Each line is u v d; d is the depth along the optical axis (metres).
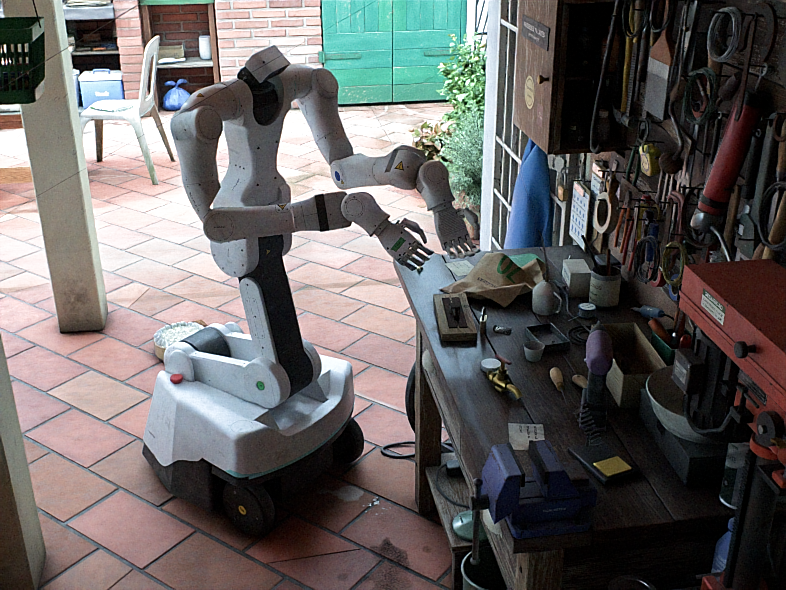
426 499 2.955
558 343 2.335
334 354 3.922
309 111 2.700
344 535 2.877
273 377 2.777
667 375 1.987
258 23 7.378
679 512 1.767
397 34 7.579
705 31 2.055
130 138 6.967
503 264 2.689
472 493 2.178
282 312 2.801
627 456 1.932
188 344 3.018
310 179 6.050
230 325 3.144
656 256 2.187
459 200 5.024
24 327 4.172
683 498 1.805
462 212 2.437
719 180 1.883
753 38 1.740
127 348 3.984
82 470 3.194
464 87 6.048
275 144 2.624
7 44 1.905
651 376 1.953
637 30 2.189
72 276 4.012
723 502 1.789
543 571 1.739
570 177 2.994
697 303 1.539
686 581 1.836
